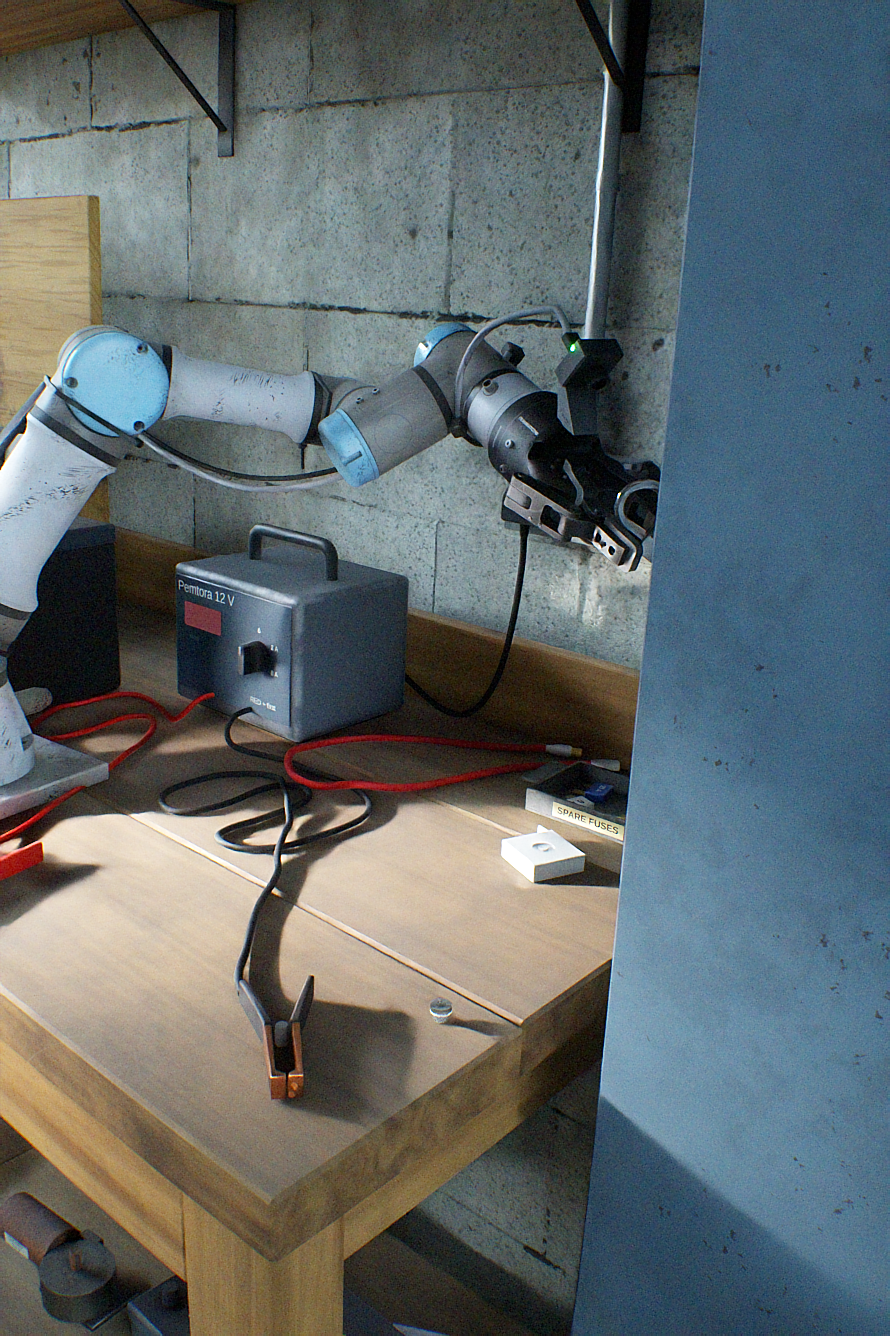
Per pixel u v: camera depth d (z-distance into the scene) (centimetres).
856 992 57.8
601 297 110.2
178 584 122.7
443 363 93.2
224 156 143.0
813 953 59.0
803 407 54.2
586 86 109.3
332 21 128.3
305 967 79.0
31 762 104.2
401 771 112.0
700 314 56.8
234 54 139.0
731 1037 63.2
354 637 117.7
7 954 78.7
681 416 58.4
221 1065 68.6
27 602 87.9
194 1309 69.1
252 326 146.1
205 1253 66.7
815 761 57.0
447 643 127.4
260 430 148.7
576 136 111.0
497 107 116.3
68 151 165.4
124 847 94.5
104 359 82.8
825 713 56.2
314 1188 60.6
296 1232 60.2
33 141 170.8
